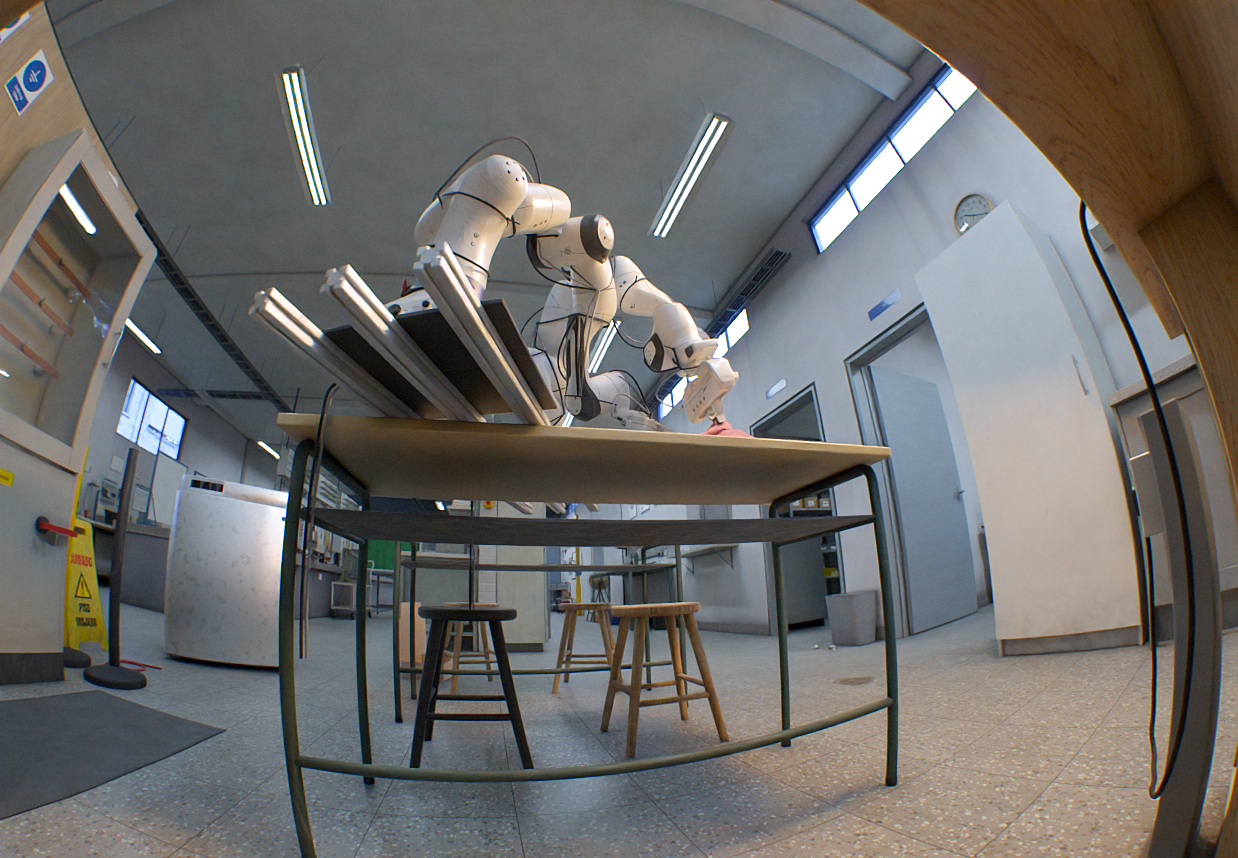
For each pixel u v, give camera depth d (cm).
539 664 296.1
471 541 92.3
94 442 360.5
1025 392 143.8
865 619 266.4
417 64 226.3
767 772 91.5
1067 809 34.6
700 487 107.9
